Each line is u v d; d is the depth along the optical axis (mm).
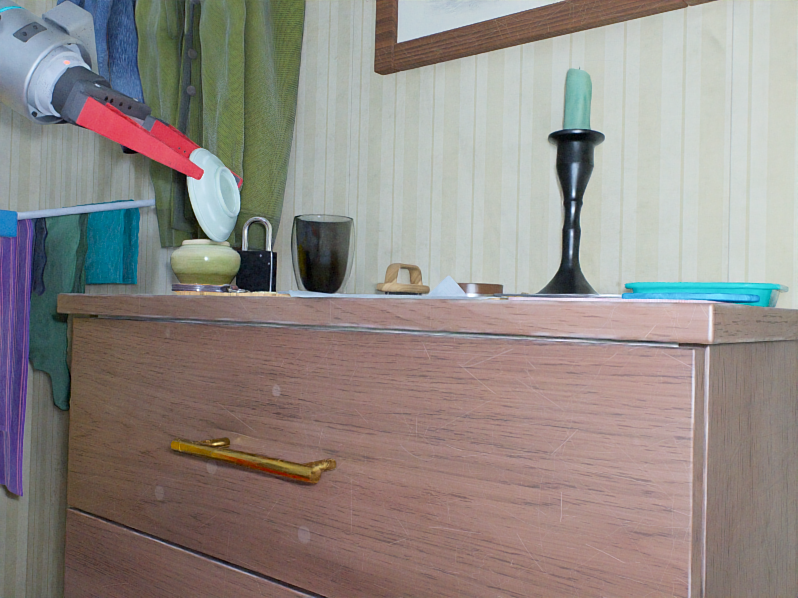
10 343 1206
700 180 811
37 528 1688
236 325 678
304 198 1188
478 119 990
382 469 567
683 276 819
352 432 586
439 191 1026
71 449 848
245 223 1002
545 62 931
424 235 1039
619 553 451
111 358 802
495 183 971
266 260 989
